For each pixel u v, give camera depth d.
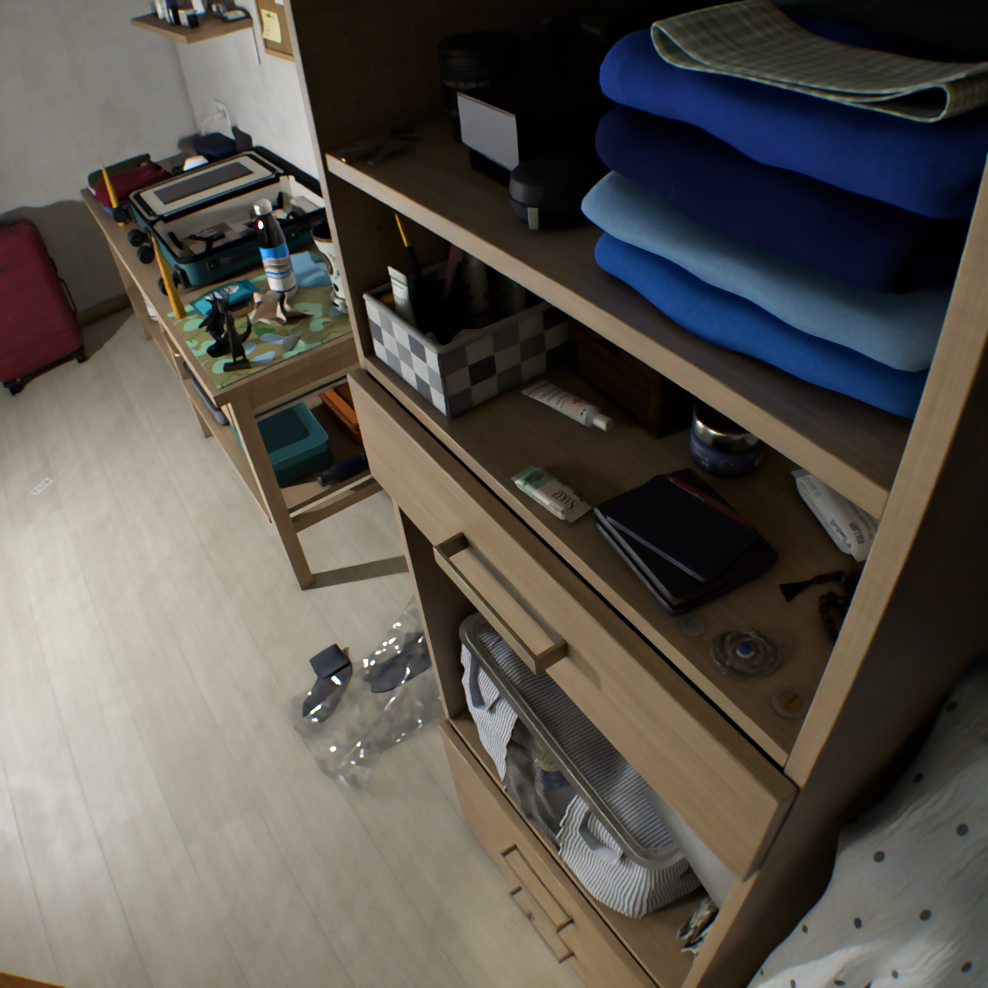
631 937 1.058
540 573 0.643
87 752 1.888
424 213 0.579
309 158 2.319
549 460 0.699
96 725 1.948
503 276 0.839
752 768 0.494
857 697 0.419
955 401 0.270
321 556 2.331
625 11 0.643
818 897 1.125
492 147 0.573
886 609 0.350
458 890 1.588
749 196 0.352
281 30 2.025
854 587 0.558
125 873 1.646
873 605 0.355
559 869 1.164
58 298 3.050
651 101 0.373
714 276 0.384
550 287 0.481
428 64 0.698
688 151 0.377
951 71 0.291
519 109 0.534
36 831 1.727
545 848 1.192
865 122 0.284
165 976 1.472
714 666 0.531
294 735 1.897
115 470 2.721
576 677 0.680
